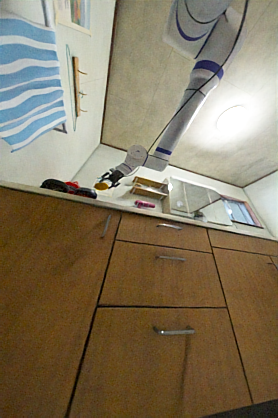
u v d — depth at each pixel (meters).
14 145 0.380
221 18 0.394
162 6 0.816
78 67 0.659
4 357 0.249
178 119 0.593
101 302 0.347
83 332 0.302
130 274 0.412
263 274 0.596
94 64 0.836
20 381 0.239
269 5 0.787
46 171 0.749
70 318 0.310
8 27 0.261
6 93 0.315
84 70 0.750
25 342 0.268
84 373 0.268
